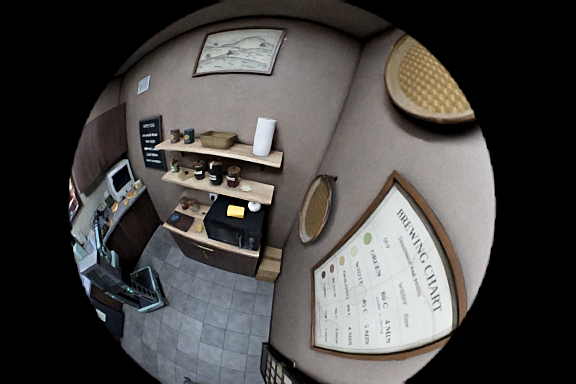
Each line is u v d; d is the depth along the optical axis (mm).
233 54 421
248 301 1419
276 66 517
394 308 159
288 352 521
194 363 472
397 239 233
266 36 328
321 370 212
